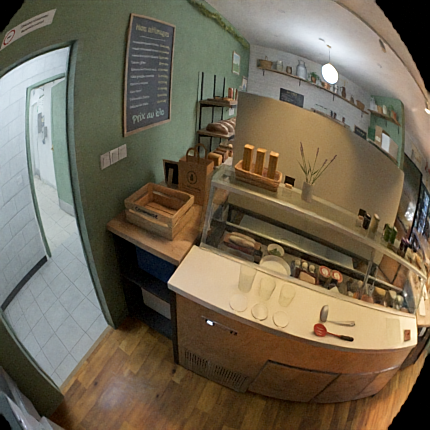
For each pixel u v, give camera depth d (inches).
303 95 143.81
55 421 27.44
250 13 71.24
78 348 58.11
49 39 17.85
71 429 29.27
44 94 116.51
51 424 12.12
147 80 54.09
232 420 46.08
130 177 61.25
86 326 66.69
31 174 68.51
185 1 52.41
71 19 20.04
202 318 43.81
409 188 58.32
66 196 117.69
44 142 138.27
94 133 43.16
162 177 78.53
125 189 60.42
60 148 102.27
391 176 41.15
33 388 25.03
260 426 43.00
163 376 57.84
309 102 143.84
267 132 63.69
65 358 52.50
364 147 45.94
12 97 38.36
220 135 89.71
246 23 89.98
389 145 67.35
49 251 89.61
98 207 51.27
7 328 21.68
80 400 41.73
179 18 54.83
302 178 63.47
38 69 47.97
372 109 93.81
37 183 164.99
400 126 51.32
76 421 33.64
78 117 36.76
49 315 64.27
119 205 59.50
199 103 89.56
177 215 51.20
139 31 42.00
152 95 58.75
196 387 55.79
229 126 95.75
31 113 145.46
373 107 91.84
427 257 43.85
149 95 57.45
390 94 52.44
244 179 47.77
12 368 18.20
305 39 80.03
